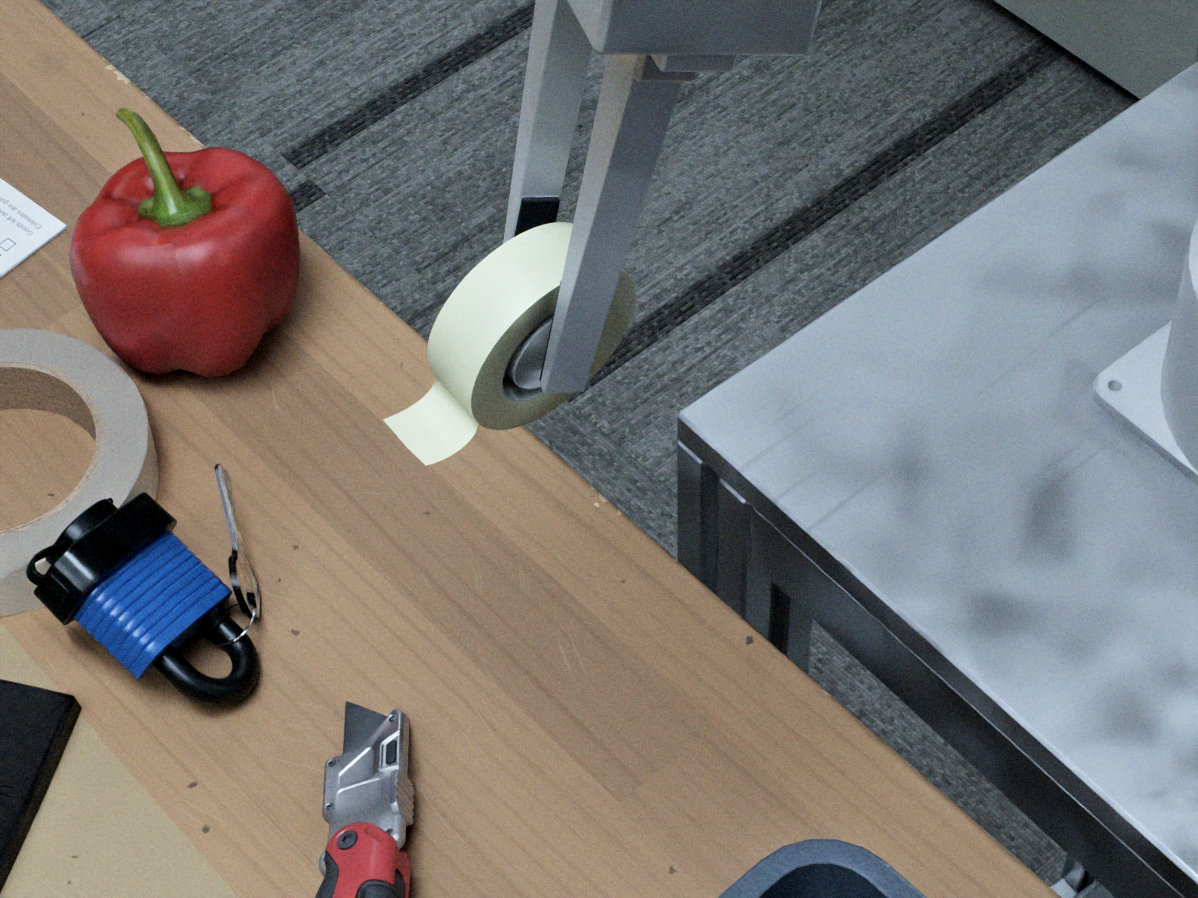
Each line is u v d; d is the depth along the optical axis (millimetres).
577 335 653
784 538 944
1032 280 992
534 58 658
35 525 903
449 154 2255
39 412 967
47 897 839
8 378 954
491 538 926
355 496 939
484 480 942
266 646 899
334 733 876
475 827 852
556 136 667
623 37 559
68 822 856
